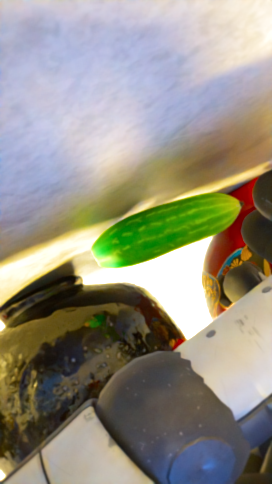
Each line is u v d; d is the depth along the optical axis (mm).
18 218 117
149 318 202
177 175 157
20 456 174
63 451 74
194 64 85
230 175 203
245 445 74
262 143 176
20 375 177
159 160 131
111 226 172
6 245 133
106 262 170
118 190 139
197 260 441
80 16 56
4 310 220
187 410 71
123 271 333
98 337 183
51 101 73
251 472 158
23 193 103
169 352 85
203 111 111
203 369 78
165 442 69
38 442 169
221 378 75
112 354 181
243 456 74
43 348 179
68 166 102
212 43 80
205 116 115
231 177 209
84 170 109
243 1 71
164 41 72
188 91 96
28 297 214
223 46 83
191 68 86
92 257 220
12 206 107
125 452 71
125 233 165
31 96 68
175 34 71
